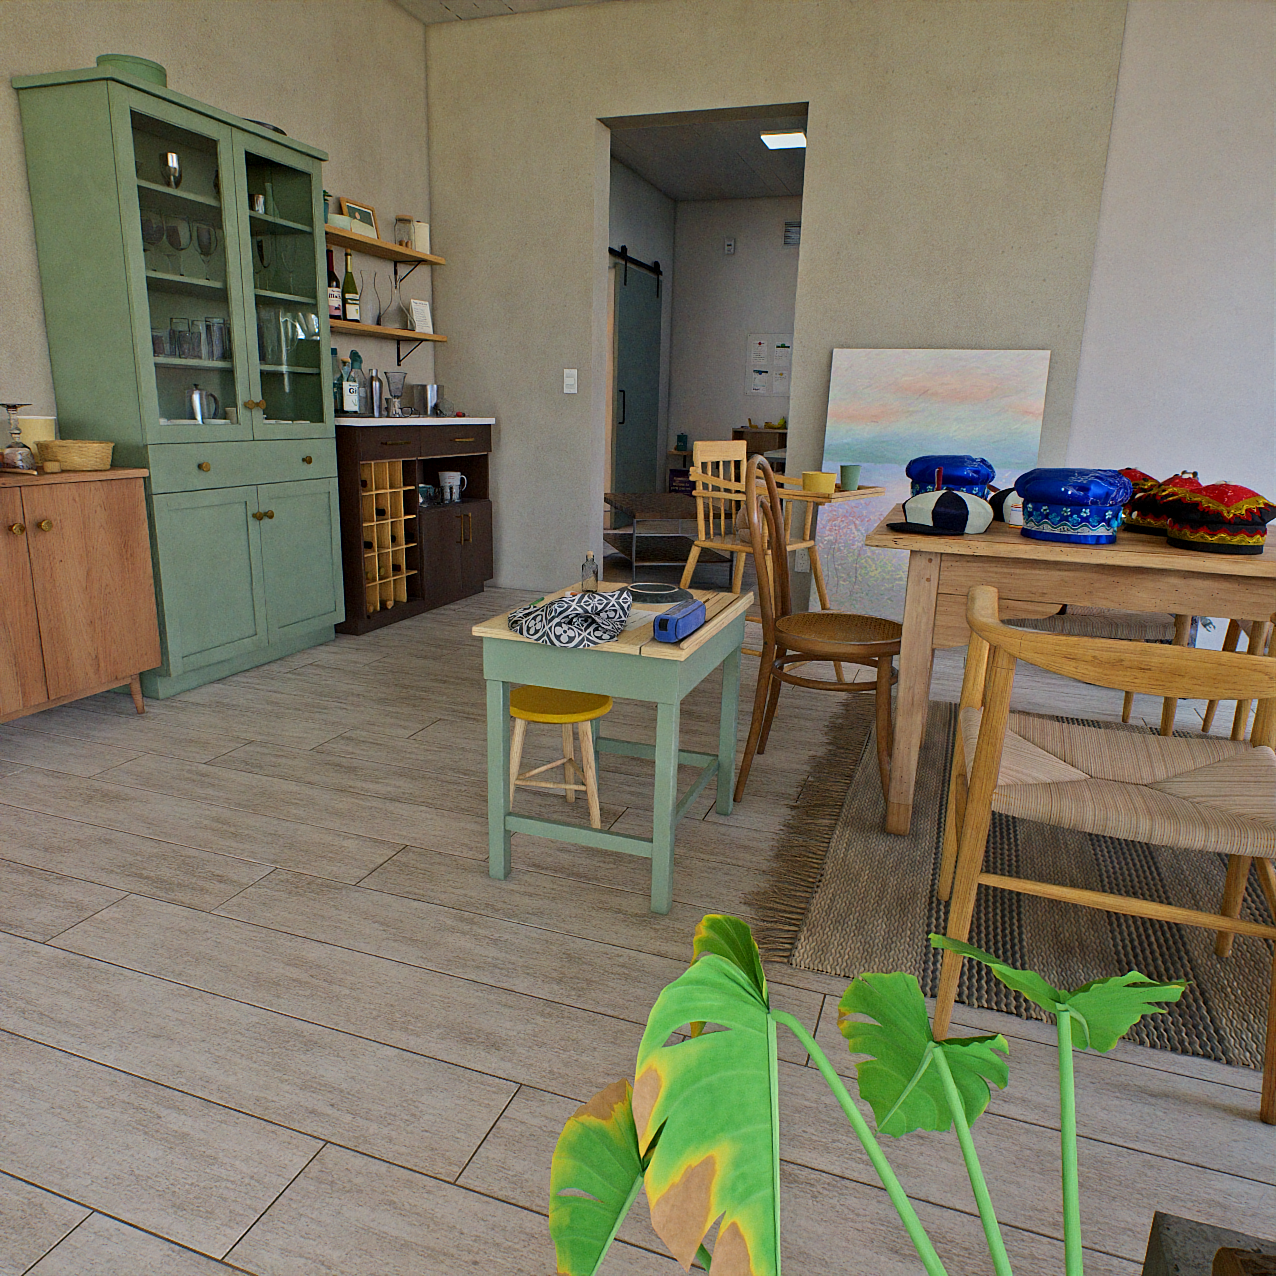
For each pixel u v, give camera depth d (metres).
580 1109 0.710
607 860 2.147
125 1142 1.299
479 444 4.800
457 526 4.682
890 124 4.084
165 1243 1.146
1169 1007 1.655
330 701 3.214
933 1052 0.634
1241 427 3.952
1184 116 3.778
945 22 3.928
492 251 4.840
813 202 4.262
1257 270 3.811
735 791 2.483
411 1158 1.287
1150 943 1.853
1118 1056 1.533
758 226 8.357
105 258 2.831
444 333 5.037
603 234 4.753
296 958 1.738
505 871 2.046
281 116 3.835
